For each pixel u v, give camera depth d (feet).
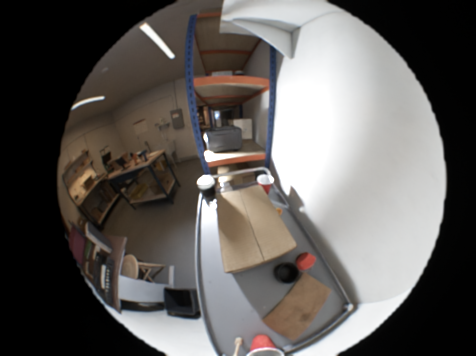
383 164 0.316
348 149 0.583
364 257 0.390
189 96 0.995
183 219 4.006
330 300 0.368
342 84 0.389
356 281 0.356
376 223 0.365
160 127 6.746
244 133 2.553
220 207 1.120
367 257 0.360
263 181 1.696
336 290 0.436
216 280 0.677
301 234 1.107
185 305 1.158
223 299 0.519
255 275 0.746
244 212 1.070
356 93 0.328
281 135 1.539
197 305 1.083
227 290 0.603
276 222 0.959
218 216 1.015
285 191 1.777
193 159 9.934
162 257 2.345
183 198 5.151
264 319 0.348
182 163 9.223
